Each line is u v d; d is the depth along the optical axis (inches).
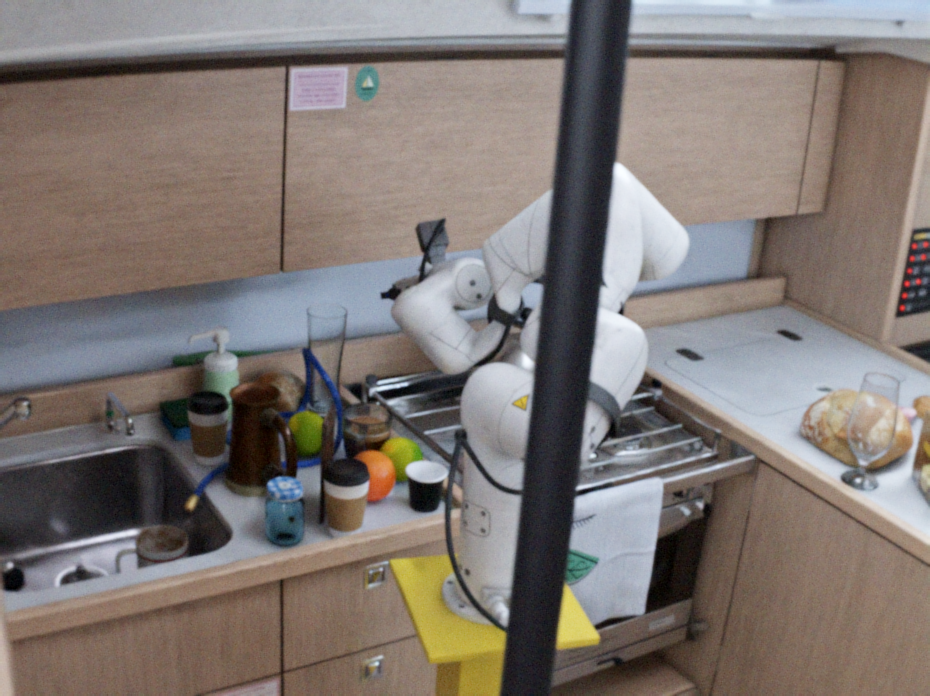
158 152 70.06
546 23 67.52
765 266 110.88
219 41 58.79
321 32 61.23
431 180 81.04
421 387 95.89
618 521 75.71
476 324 91.55
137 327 81.02
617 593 77.87
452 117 80.06
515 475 56.44
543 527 32.26
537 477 31.81
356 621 68.49
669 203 93.31
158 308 81.36
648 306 100.32
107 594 58.71
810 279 106.22
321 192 76.95
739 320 104.76
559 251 29.45
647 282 104.86
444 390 87.98
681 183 93.22
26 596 59.05
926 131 93.20
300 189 76.07
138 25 56.07
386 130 77.78
